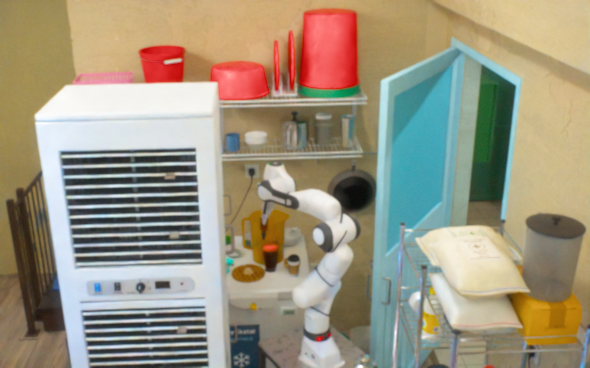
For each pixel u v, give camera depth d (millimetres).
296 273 3547
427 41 3862
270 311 3487
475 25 3348
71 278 2624
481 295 2004
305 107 3966
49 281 5303
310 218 4228
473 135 3966
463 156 4011
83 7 3701
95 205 2528
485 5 2852
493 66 3105
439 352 4392
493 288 1990
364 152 4043
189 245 2735
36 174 5119
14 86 4870
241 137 4014
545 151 2585
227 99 3564
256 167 4077
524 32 2455
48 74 4850
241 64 3694
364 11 3782
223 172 4089
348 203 4103
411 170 3460
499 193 6668
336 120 4004
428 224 3828
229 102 3551
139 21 3742
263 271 3579
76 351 2746
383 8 3781
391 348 3720
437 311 2447
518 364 2911
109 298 2664
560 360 2503
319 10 3630
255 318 3498
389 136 3093
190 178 2892
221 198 2871
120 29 3753
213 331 2743
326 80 3565
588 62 1995
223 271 2832
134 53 3804
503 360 3091
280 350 3163
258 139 3764
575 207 2355
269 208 3218
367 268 4376
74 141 2425
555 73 2481
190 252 2747
